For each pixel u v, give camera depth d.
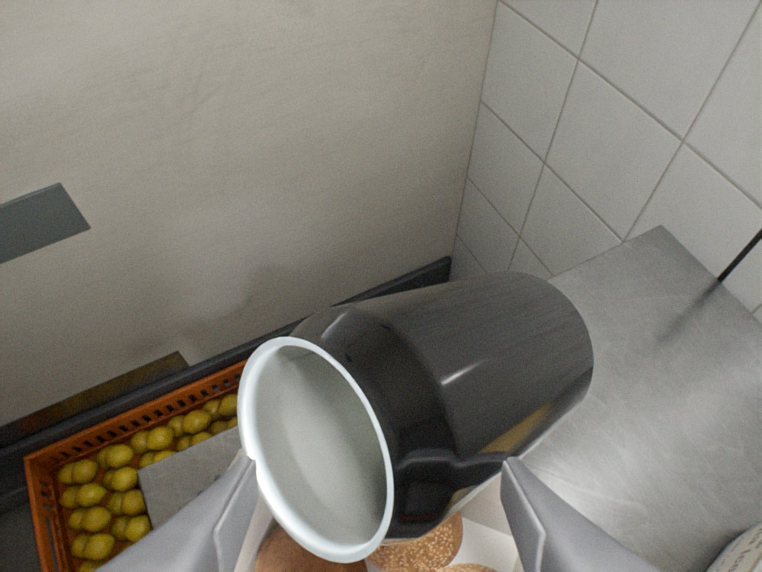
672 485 0.476
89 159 0.688
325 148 0.884
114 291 0.899
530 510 0.112
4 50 0.533
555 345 0.161
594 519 0.460
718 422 0.510
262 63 0.706
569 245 0.898
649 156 0.662
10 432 1.050
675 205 0.655
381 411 0.110
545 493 0.118
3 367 0.901
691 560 0.437
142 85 0.647
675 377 0.539
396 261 1.274
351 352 0.118
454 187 1.151
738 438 0.500
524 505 0.116
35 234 0.725
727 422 0.509
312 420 0.168
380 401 0.111
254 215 0.925
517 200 0.992
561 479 0.482
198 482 0.483
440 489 0.114
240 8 0.632
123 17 0.572
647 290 0.603
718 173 0.578
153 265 0.898
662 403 0.523
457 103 0.950
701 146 0.584
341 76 0.785
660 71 0.594
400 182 1.049
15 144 0.620
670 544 0.446
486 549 0.447
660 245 0.642
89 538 1.070
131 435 1.232
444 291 0.155
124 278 0.887
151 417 1.219
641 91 0.631
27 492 1.264
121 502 1.076
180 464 0.492
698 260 0.629
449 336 0.129
